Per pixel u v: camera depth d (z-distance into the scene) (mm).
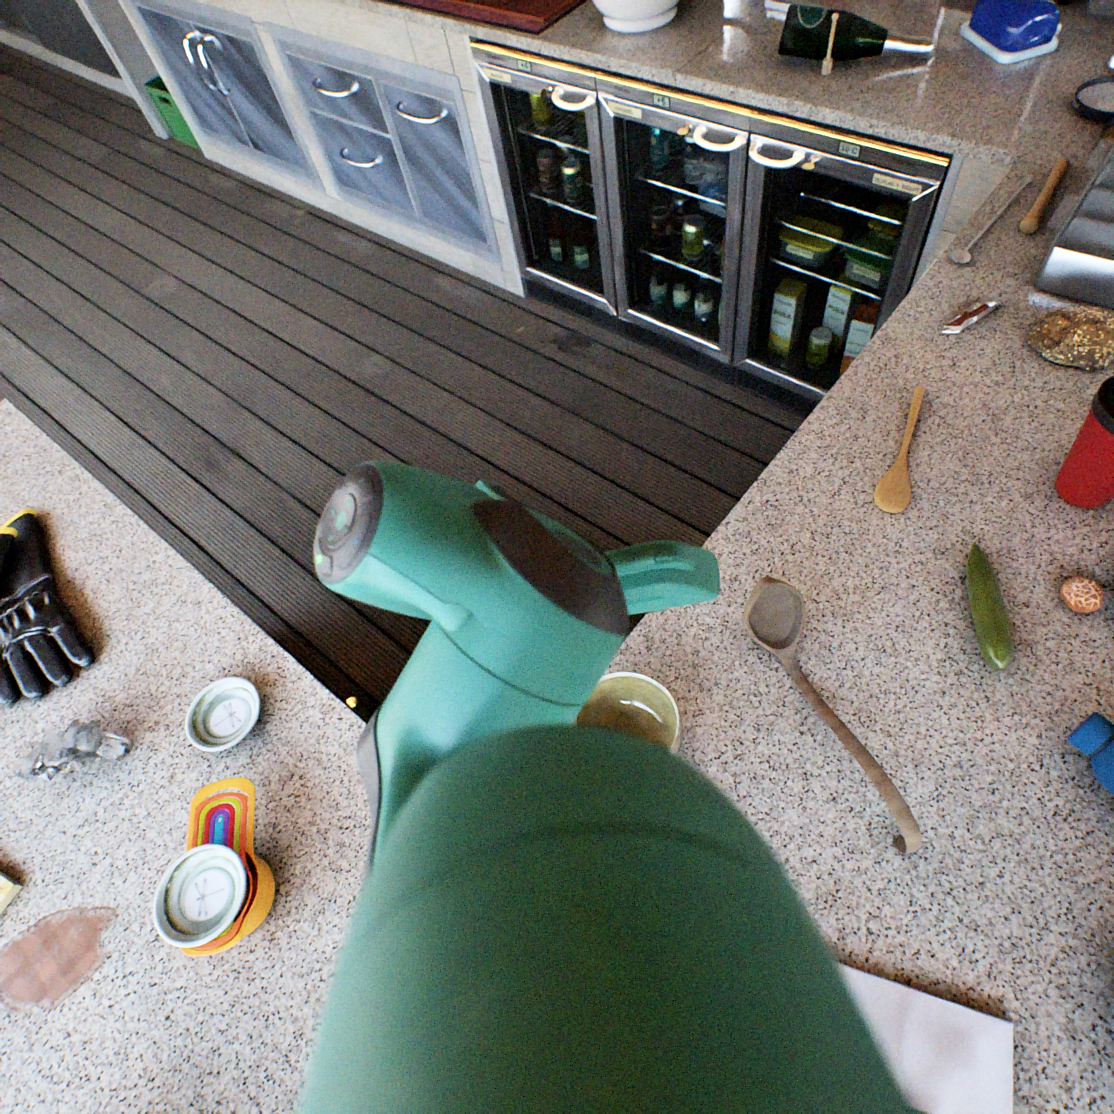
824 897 720
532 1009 100
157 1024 739
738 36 1694
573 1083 90
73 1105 712
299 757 875
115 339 2953
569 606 351
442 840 144
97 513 1140
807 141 1579
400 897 136
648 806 144
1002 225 1218
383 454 2404
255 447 2504
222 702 919
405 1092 97
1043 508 920
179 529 2383
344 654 2019
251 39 2680
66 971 779
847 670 841
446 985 109
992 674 816
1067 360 1032
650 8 1706
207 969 761
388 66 2293
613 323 2513
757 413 2283
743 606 903
